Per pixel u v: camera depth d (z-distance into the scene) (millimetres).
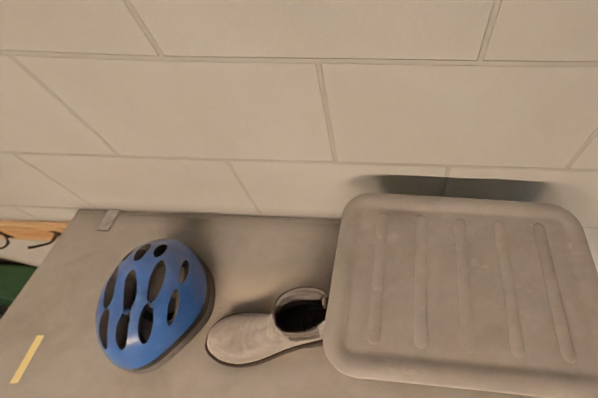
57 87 511
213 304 700
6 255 1192
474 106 495
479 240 510
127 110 543
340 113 522
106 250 783
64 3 400
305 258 761
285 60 446
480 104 492
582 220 765
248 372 628
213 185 723
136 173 700
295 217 829
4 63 480
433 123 530
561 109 491
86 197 801
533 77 447
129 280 609
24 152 659
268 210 806
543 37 399
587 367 408
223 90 495
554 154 577
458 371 405
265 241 788
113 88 505
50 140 622
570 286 466
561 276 475
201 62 456
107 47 445
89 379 630
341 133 561
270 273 741
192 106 527
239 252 772
